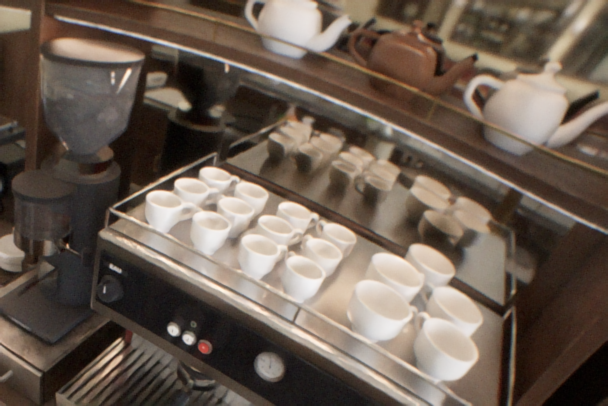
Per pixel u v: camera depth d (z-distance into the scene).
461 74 0.609
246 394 0.832
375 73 0.611
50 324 1.111
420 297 0.827
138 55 0.803
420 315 0.699
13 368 1.086
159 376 1.105
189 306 0.789
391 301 0.717
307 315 0.734
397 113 0.621
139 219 0.848
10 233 1.553
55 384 1.119
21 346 1.087
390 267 0.794
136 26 0.765
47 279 1.120
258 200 0.857
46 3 0.825
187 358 0.866
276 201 0.977
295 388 0.756
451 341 0.689
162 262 0.785
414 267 0.798
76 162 0.916
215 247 0.780
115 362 1.115
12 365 1.081
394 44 0.611
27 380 1.080
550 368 0.671
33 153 1.075
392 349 0.713
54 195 0.891
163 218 0.795
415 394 0.658
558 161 0.650
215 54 0.727
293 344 0.718
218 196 0.859
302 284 0.712
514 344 0.720
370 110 0.642
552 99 0.540
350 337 0.715
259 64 0.696
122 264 0.821
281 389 0.774
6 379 1.088
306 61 0.728
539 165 0.598
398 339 0.732
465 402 0.606
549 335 0.725
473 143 0.585
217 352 0.811
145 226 0.767
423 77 0.623
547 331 0.741
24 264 1.317
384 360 0.693
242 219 0.809
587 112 0.560
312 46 0.697
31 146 1.066
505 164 0.568
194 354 0.844
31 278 1.210
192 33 0.734
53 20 0.867
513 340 0.729
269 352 0.746
